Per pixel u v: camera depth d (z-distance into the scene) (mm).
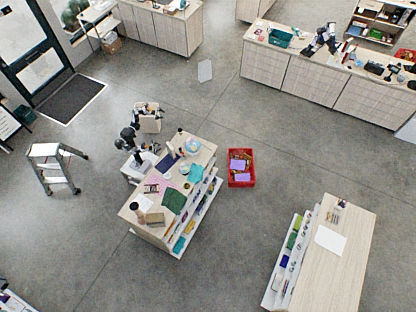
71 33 5435
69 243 3634
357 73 4032
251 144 4489
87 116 4841
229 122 4742
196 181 3080
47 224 3777
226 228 3736
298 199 3958
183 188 3031
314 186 4069
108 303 3247
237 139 4545
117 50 5828
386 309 3193
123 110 4910
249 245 3609
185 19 4816
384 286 3325
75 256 3543
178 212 2884
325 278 2519
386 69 4078
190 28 5127
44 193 4034
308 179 4133
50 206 3922
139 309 3211
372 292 3290
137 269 3454
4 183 4128
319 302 2412
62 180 3826
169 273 3427
